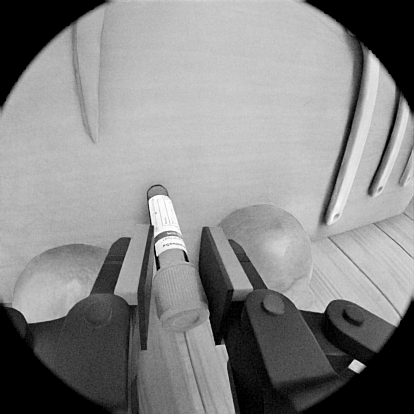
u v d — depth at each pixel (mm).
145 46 77
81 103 78
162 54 81
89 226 120
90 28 61
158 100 92
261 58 94
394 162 186
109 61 76
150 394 111
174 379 120
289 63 99
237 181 136
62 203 106
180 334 146
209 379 121
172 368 125
